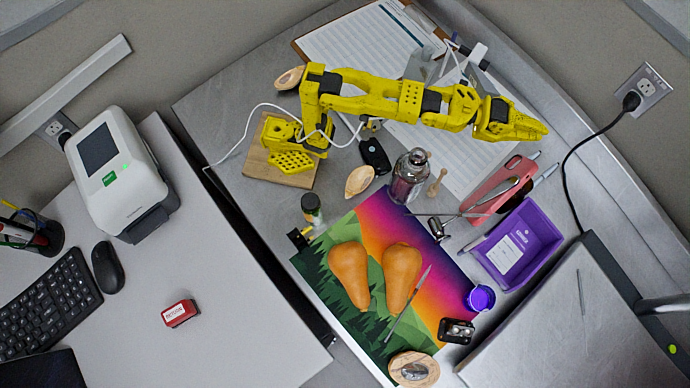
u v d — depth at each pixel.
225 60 0.844
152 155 0.684
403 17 0.872
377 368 0.641
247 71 0.817
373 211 0.727
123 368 0.597
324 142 0.638
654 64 0.527
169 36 0.667
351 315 0.668
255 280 0.662
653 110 0.582
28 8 0.425
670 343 0.604
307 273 0.688
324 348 0.632
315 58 0.826
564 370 0.563
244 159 0.753
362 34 0.851
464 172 0.756
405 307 0.670
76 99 0.601
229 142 0.763
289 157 0.731
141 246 0.672
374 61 0.827
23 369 0.494
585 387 0.552
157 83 0.743
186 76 0.793
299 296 1.165
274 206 0.725
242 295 0.653
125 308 0.633
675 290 0.688
